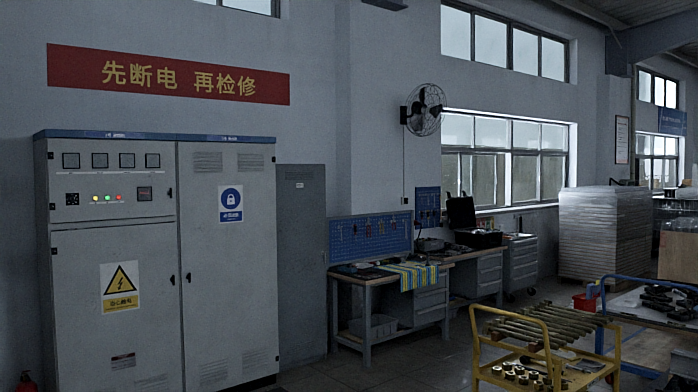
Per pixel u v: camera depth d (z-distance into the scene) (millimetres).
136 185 3195
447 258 5246
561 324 3069
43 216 3013
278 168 4082
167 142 3316
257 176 3768
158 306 3313
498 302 6006
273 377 3978
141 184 3216
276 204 4082
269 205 3845
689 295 4077
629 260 6996
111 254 3109
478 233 5754
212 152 3526
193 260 3463
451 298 5798
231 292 3660
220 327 3612
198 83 4031
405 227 5220
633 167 9708
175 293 3387
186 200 3416
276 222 4088
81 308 3004
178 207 3401
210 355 3567
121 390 3170
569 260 7191
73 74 3433
